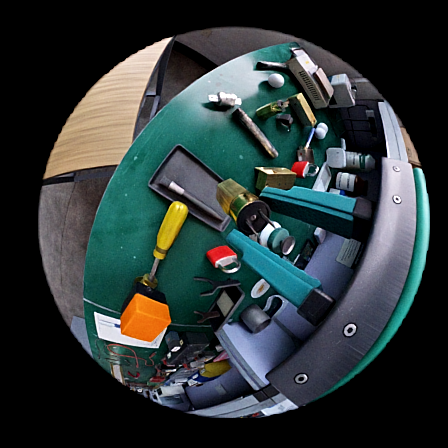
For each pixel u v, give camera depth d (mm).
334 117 431
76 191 508
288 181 306
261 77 213
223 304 311
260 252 73
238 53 445
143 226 204
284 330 500
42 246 305
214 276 315
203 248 278
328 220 64
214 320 313
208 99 188
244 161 268
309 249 537
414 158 141
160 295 193
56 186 369
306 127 338
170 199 207
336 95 288
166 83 589
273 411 116
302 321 470
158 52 122
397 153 159
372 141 442
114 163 208
